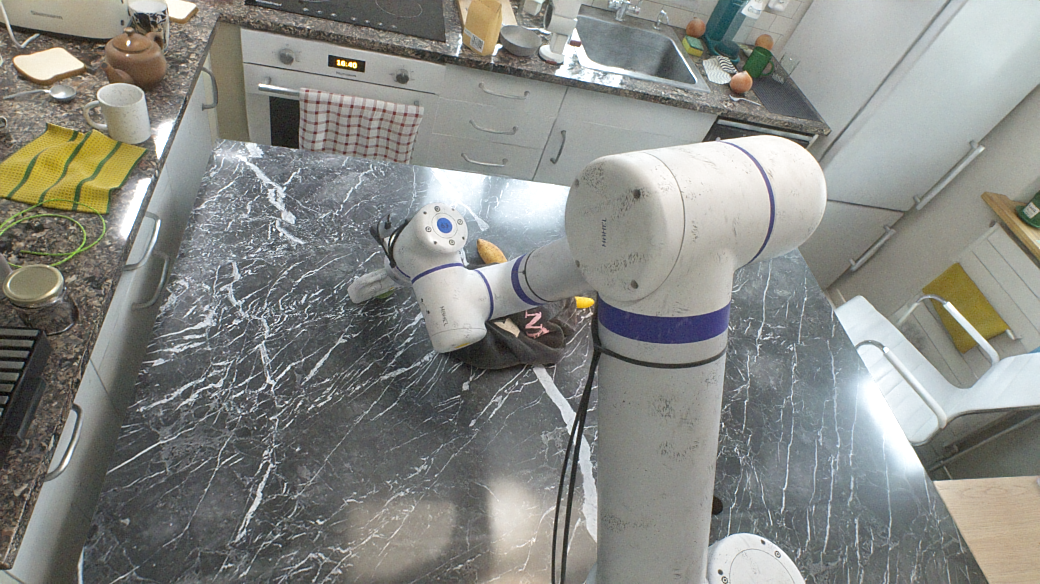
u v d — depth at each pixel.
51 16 1.291
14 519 0.728
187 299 1.152
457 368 1.226
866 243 2.721
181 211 1.513
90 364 1.013
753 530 1.173
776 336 1.574
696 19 2.371
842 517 1.254
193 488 0.937
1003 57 1.980
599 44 2.344
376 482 1.026
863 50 2.156
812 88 2.390
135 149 1.176
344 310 1.240
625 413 0.574
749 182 0.521
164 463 0.949
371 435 1.079
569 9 1.793
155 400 1.009
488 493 1.071
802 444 1.355
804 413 1.420
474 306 1.023
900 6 2.016
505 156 2.160
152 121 1.246
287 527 0.940
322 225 1.376
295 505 0.964
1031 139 2.196
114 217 1.062
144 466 0.937
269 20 1.624
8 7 1.264
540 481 1.114
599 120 2.089
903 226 2.697
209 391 1.046
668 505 0.591
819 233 2.614
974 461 2.315
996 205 2.195
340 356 1.167
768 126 2.220
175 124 1.268
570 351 1.340
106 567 0.836
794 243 0.590
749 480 1.249
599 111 2.059
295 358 1.136
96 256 1.001
